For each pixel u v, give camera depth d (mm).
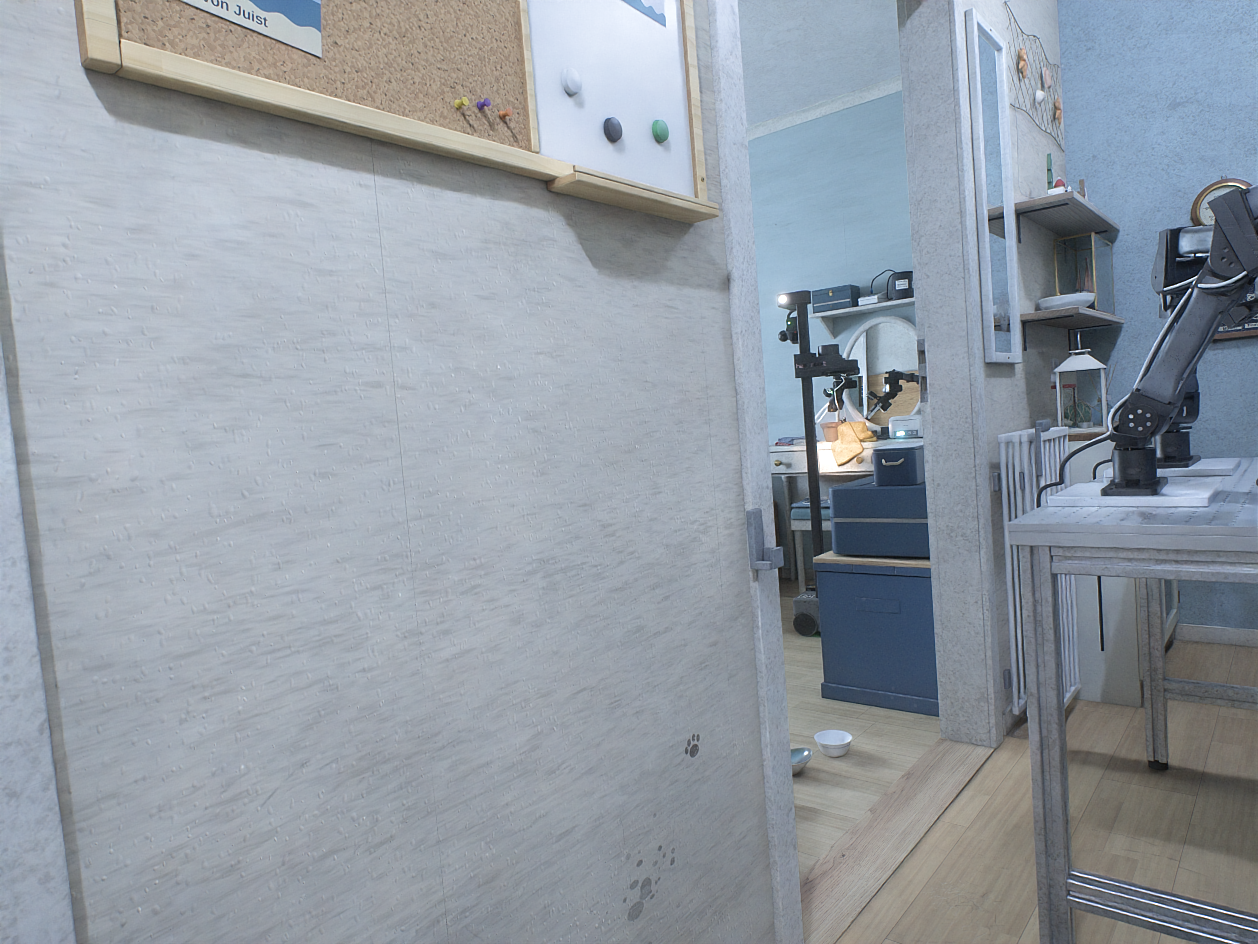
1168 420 1293
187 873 633
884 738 2299
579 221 994
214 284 660
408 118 784
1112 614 2389
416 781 796
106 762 593
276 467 696
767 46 3501
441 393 830
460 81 842
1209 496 1192
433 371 823
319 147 733
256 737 677
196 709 641
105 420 598
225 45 658
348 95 742
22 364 560
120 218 608
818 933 1460
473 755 850
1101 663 2419
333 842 727
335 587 735
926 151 2135
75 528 581
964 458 2149
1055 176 2915
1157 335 2912
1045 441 2167
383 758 768
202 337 652
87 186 592
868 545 2541
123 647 603
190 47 637
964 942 1410
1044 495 2129
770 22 3288
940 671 2257
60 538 574
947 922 1467
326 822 723
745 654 1258
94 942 584
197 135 652
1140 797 1854
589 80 996
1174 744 2110
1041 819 1210
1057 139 2954
